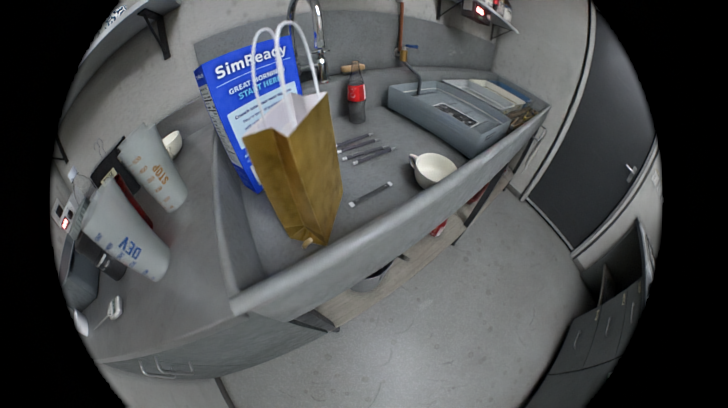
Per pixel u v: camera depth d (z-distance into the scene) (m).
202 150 0.369
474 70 0.945
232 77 0.257
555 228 1.130
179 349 0.175
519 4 0.492
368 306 0.763
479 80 0.920
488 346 0.719
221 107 0.267
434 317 0.890
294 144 0.194
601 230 0.604
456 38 0.733
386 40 0.599
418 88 0.679
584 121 0.592
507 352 0.657
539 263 0.994
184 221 0.235
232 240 0.223
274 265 0.319
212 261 0.197
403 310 0.932
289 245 0.346
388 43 0.613
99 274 0.118
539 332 0.665
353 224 0.375
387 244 0.255
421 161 0.439
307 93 0.530
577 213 0.874
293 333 0.437
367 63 0.642
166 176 0.211
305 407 0.566
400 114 0.678
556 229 1.120
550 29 0.427
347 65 0.592
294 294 0.198
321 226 0.307
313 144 0.240
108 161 0.176
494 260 1.072
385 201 0.410
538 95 0.856
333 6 0.422
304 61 0.519
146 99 0.269
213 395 0.427
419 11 0.553
